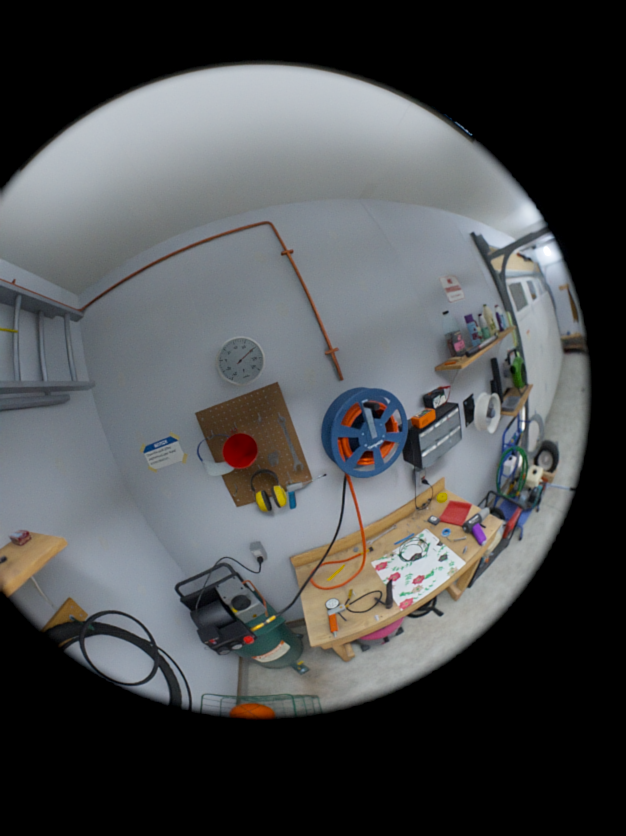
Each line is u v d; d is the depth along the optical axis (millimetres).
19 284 378
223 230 853
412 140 268
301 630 862
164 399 868
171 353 864
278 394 850
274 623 555
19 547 136
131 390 864
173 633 459
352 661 401
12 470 282
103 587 378
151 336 860
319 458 885
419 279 873
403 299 875
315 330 872
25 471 339
